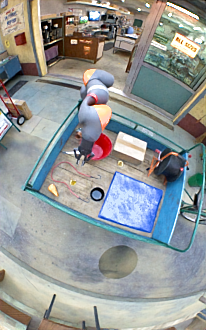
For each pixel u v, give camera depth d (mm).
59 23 1358
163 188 1148
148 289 1262
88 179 1080
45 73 2296
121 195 1071
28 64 1905
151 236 993
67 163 1097
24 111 1620
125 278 1319
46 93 2091
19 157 1642
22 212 1427
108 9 1954
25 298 862
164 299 1121
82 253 1385
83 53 2403
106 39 4013
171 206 929
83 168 1103
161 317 890
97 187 982
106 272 1329
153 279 1331
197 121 1834
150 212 1056
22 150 1680
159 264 1423
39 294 954
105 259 1392
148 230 1003
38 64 1880
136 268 1384
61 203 1009
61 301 970
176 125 2273
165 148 1125
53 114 1939
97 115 530
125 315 949
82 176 1081
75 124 1171
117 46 2865
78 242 1425
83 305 989
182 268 1408
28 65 1939
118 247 1463
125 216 1020
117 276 1321
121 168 1150
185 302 1006
